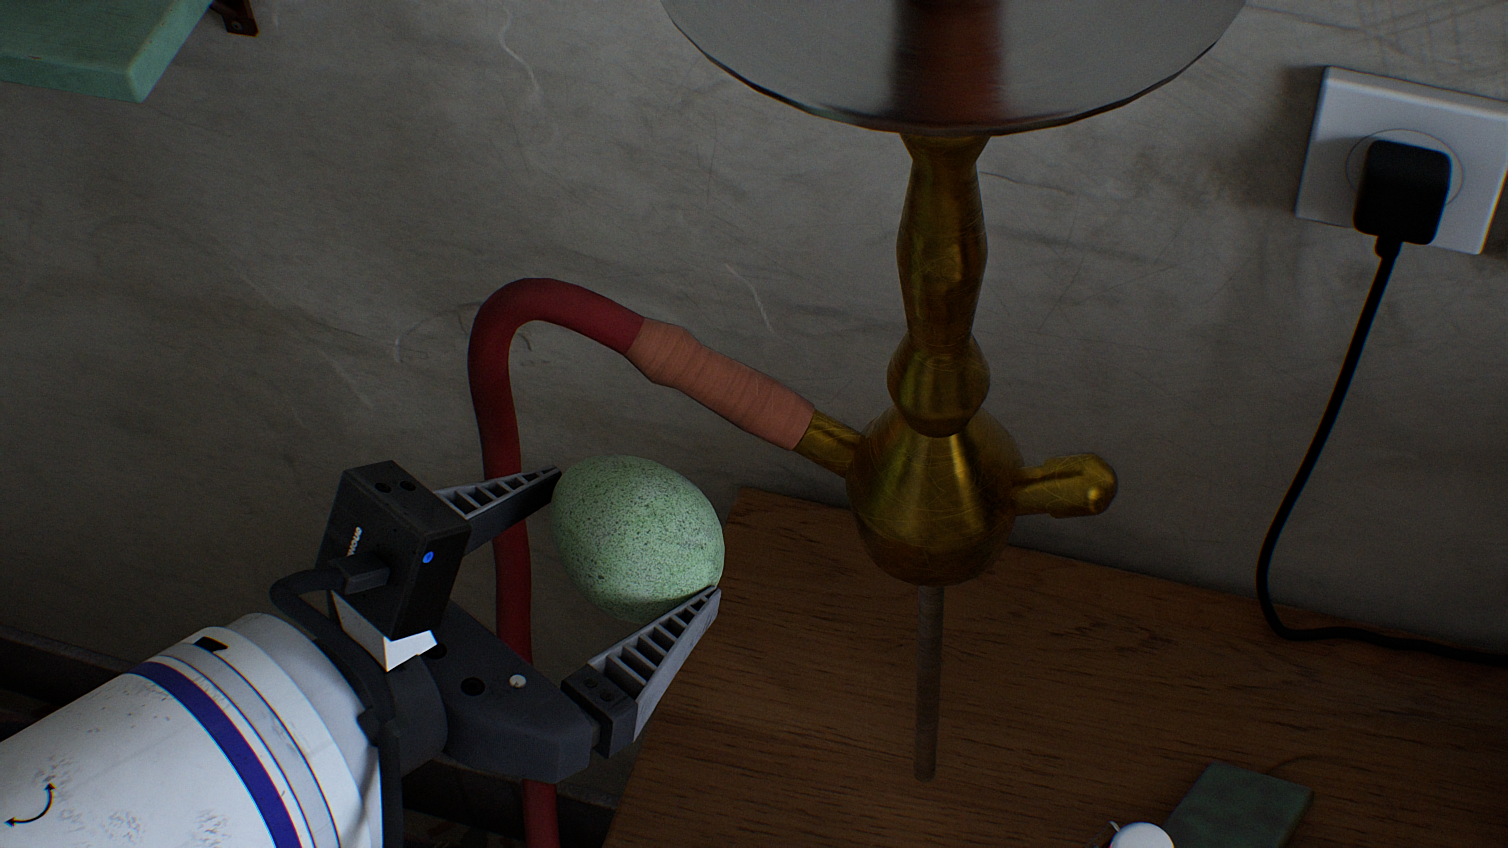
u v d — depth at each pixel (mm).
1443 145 809
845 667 1082
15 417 1411
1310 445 963
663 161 987
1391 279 897
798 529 1136
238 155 1086
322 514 1380
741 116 945
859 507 786
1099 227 930
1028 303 988
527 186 1033
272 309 1196
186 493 1419
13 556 1606
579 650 1422
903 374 734
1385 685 1054
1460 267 877
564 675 1460
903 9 572
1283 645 1073
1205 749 1039
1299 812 979
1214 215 901
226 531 1446
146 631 1638
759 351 1085
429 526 636
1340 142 827
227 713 618
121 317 1257
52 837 573
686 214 1013
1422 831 1002
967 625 1093
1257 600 1092
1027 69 554
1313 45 806
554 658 1443
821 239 997
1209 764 1034
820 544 1130
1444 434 967
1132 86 527
